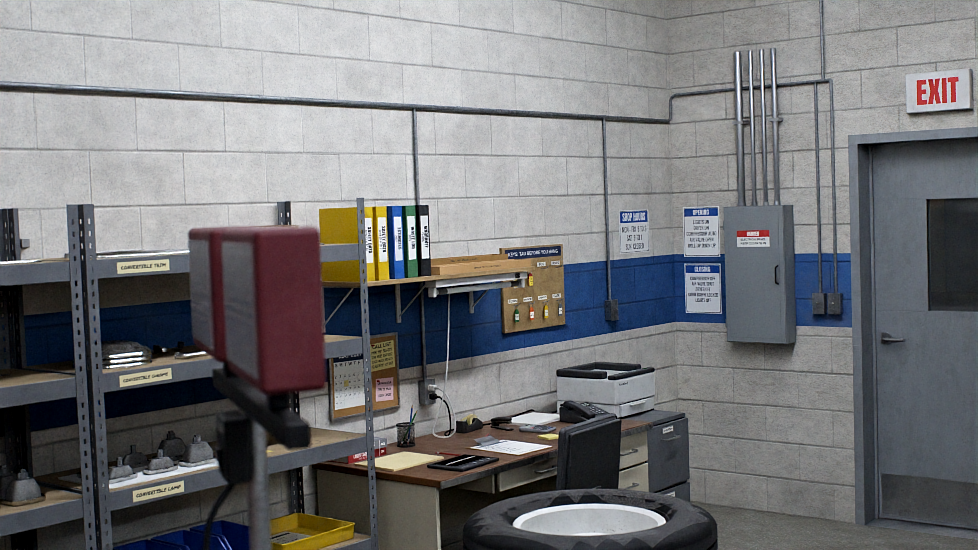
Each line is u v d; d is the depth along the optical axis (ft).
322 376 4.026
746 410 23.696
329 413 17.588
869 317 22.374
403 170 18.719
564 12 21.745
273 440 15.868
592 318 22.426
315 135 17.381
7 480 12.865
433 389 18.888
